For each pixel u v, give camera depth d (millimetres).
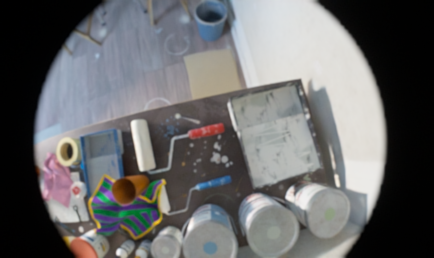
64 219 556
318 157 517
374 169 383
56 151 576
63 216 557
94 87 1405
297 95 549
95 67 1416
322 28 453
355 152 456
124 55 1421
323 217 413
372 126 372
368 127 388
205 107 584
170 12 1445
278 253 405
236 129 548
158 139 578
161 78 1408
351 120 450
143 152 523
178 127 581
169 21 1439
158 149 576
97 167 539
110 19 1446
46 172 555
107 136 576
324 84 533
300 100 540
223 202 567
